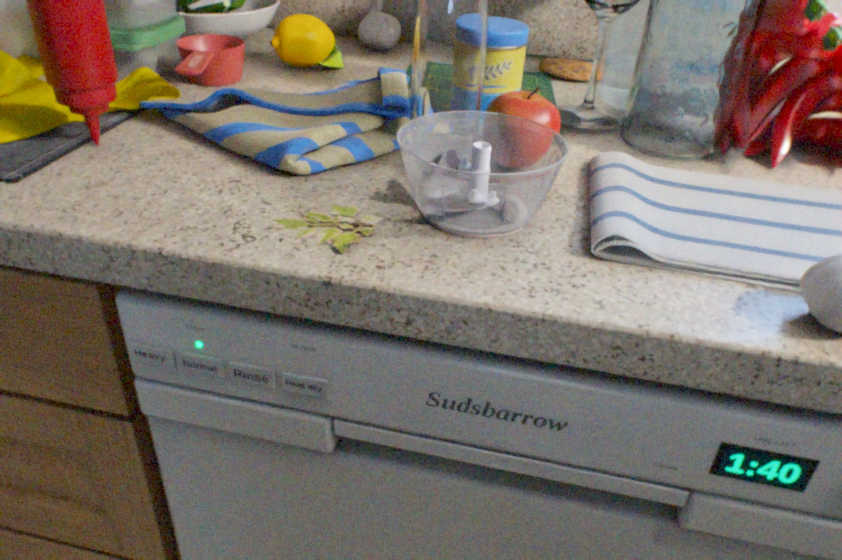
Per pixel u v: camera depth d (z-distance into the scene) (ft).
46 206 1.621
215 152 1.945
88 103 1.809
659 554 1.677
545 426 1.513
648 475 1.521
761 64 2.114
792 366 1.282
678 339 1.309
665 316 1.358
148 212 1.621
